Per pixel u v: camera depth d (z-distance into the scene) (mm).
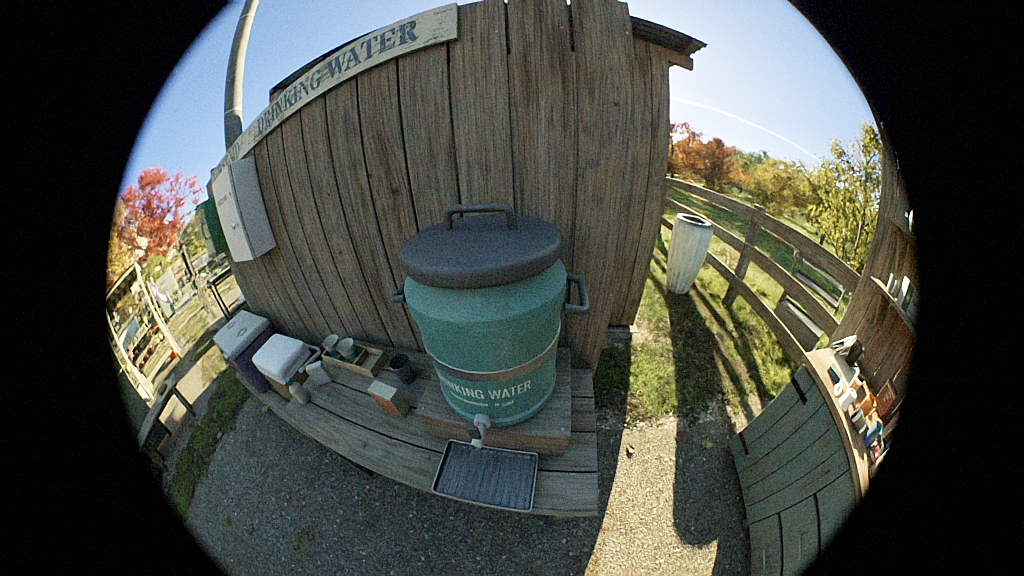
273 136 492
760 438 647
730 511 569
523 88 409
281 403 919
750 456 665
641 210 1454
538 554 667
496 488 485
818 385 375
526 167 511
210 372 1280
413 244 375
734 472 757
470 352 360
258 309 1180
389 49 347
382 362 856
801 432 392
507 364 383
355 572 437
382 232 665
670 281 2438
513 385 420
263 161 551
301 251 770
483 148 500
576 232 579
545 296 351
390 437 616
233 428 886
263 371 774
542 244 342
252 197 591
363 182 581
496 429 507
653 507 776
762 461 562
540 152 487
